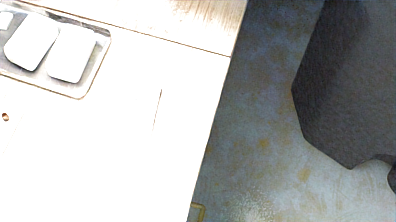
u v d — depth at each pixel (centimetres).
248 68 180.6
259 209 157.2
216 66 75.6
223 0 81.8
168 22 77.4
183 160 67.6
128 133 66.1
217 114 169.3
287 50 188.1
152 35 75.9
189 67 74.5
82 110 67.5
